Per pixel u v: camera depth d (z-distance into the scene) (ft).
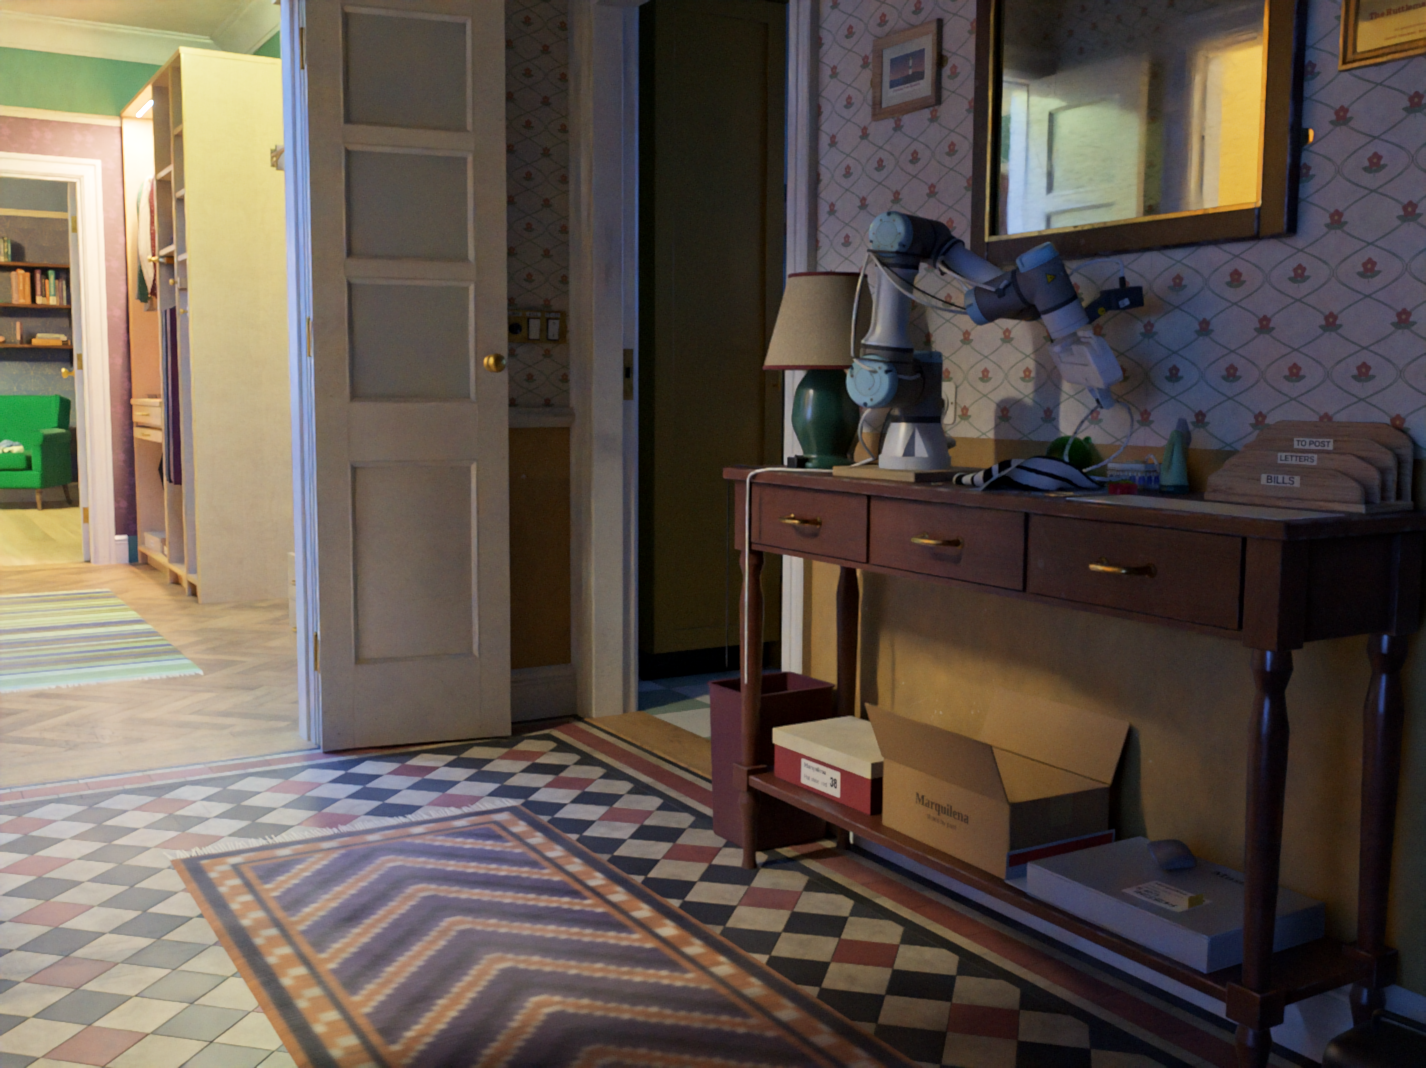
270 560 20.896
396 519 12.179
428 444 12.192
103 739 12.588
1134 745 7.628
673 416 14.892
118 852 9.548
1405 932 6.303
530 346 13.138
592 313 13.098
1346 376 6.420
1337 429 6.303
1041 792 7.991
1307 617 5.749
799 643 10.217
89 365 24.438
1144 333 7.426
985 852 7.366
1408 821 6.265
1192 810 7.307
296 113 11.959
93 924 8.272
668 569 15.002
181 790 11.017
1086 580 6.486
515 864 9.305
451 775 11.486
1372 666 6.143
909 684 9.287
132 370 24.662
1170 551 6.055
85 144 24.125
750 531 8.999
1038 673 8.239
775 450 15.572
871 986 7.475
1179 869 6.921
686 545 15.121
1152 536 6.137
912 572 7.613
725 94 14.858
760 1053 6.680
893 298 7.569
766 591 15.683
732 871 9.242
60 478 36.300
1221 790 7.141
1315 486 6.040
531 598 13.386
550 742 12.571
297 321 12.154
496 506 12.451
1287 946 6.369
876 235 7.526
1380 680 6.110
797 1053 6.682
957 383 8.727
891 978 7.578
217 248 20.101
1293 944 6.391
